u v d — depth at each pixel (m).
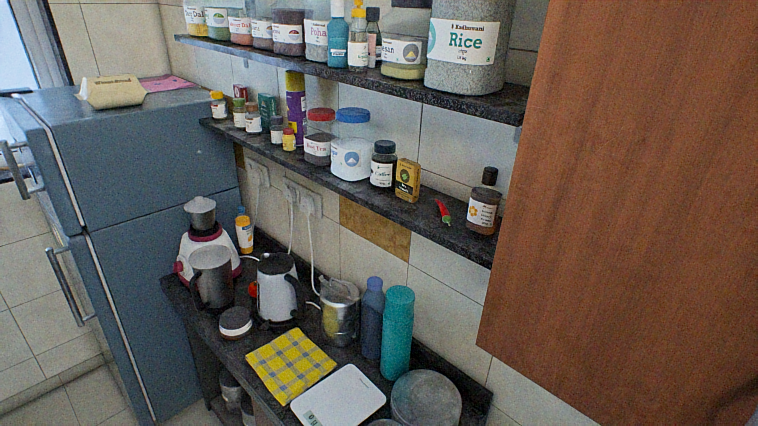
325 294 1.253
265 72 1.363
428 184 1.017
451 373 1.166
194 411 1.978
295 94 1.169
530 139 0.450
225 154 1.619
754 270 0.348
